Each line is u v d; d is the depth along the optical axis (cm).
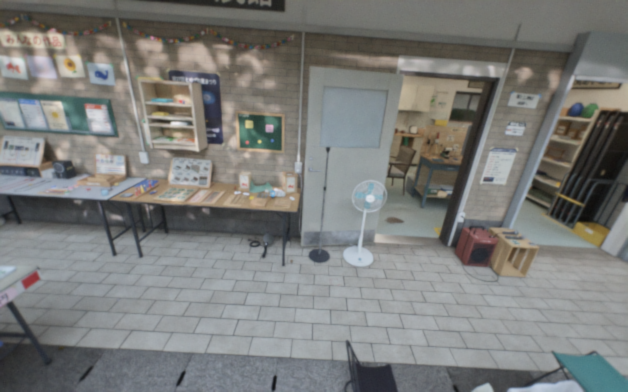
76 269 243.2
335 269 268.5
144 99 240.2
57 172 267.2
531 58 242.5
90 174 291.8
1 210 310.7
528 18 230.5
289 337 192.2
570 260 314.0
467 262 290.2
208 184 276.0
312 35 236.7
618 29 233.2
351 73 235.4
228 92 256.5
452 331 207.2
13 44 241.6
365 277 260.5
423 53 241.7
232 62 246.0
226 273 251.8
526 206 469.0
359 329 202.8
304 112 263.4
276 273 256.7
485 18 230.8
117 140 276.4
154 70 249.3
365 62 245.0
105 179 269.1
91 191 248.0
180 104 241.1
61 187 251.9
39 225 307.7
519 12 228.8
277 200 251.8
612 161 373.3
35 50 243.5
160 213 310.4
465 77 249.7
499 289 256.8
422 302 234.2
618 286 273.8
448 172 459.2
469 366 180.7
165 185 274.1
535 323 220.1
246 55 243.6
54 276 233.1
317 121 247.3
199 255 274.9
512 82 250.7
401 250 309.5
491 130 268.8
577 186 396.8
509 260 299.8
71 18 233.2
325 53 242.4
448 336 202.3
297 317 209.4
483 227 291.2
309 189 274.2
